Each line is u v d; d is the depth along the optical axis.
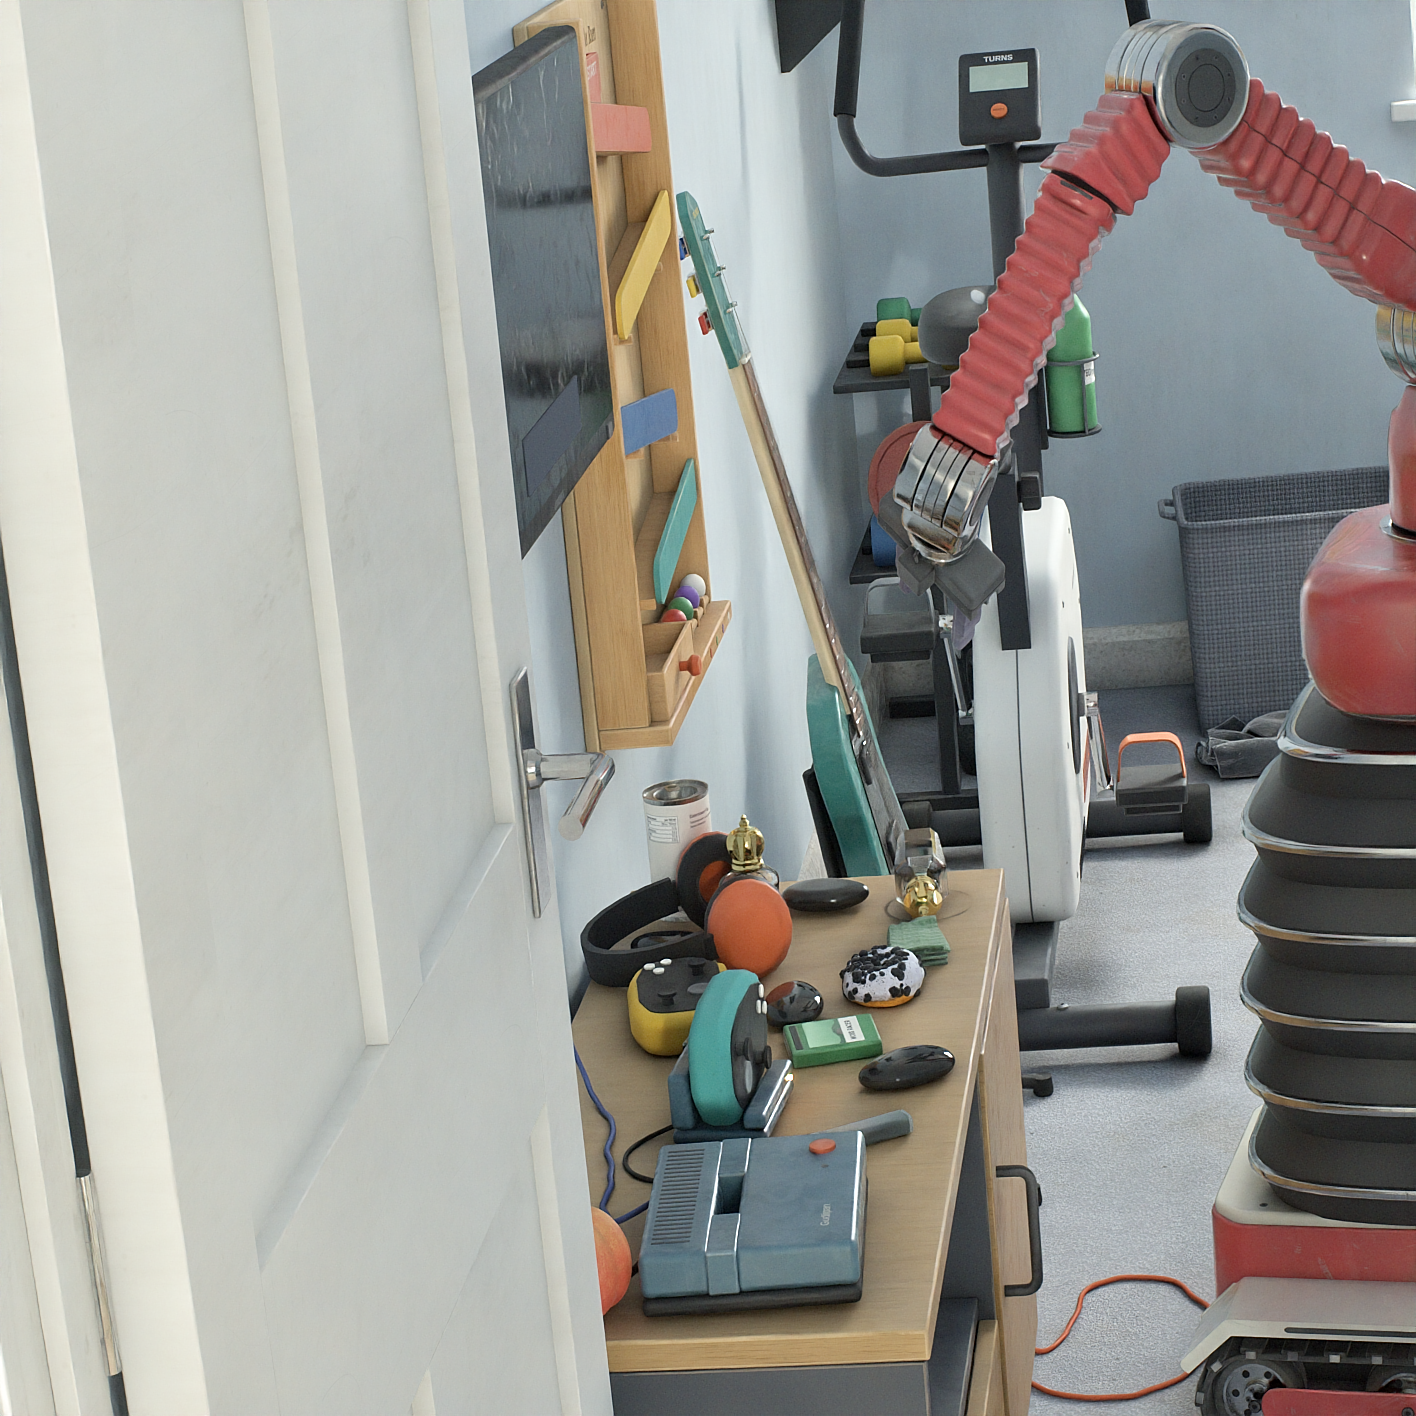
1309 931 3.450
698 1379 2.647
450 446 2.266
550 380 3.083
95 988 1.561
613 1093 3.114
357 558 1.965
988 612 4.768
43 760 1.538
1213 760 5.652
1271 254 5.975
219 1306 1.633
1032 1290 3.273
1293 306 5.992
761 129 5.158
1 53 1.461
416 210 2.207
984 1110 3.197
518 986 2.316
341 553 1.932
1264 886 3.511
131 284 1.632
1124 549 6.139
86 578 1.514
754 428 4.174
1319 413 6.031
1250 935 4.977
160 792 1.592
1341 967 3.465
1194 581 5.785
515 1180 2.336
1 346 1.493
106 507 1.538
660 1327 2.664
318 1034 1.881
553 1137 2.397
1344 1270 3.553
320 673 1.926
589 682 3.560
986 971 3.296
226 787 1.741
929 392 5.472
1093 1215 4.166
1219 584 5.778
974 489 3.168
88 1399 1.542
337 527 1.926
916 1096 3.031
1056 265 3.182
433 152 2.231
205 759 1.709
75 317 1.509
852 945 3.399
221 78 1.794
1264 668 5.812
